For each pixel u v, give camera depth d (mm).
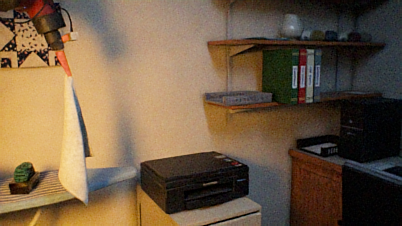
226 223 1446
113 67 1747
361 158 2027
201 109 2022
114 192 1837
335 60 2499
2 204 1223
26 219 1645
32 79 1578
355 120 2039
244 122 2183
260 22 2140
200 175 1503
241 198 1636
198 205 1515
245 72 2136
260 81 2200
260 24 2142
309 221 2310
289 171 2425
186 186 1487
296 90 1842
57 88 1635
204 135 2055
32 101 1591
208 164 1619
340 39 2318
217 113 2078
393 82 2322
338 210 2084
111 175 1519
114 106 1776
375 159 2091
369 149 2050
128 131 1829
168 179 1443
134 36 1777
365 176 1527
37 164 1637
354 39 2243
